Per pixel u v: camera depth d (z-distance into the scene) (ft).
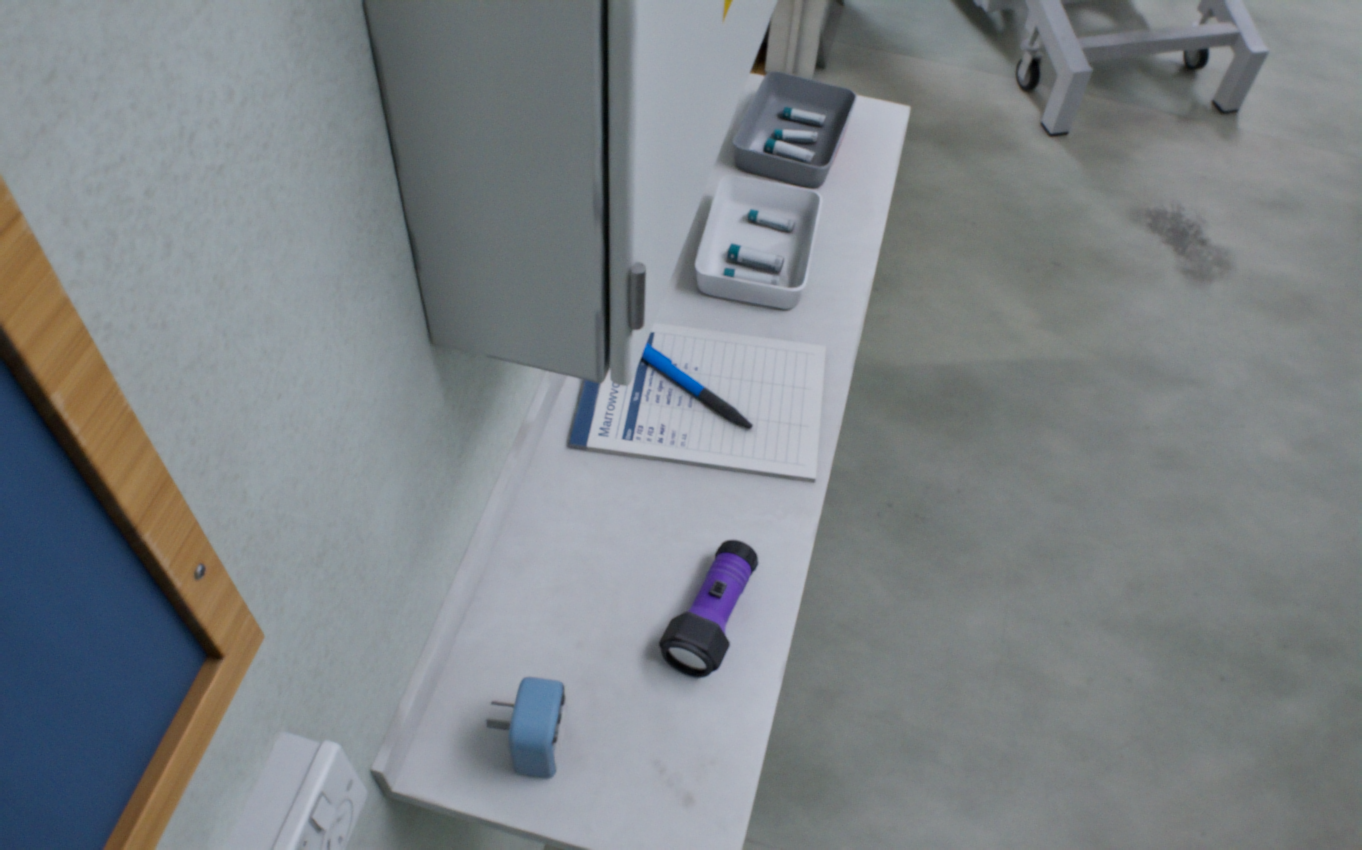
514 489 2.665
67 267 0.978
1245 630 5.981
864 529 6.272
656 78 1.501
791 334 3.043
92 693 1.113
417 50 1.429
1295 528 6.393
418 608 2.238
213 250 1.206
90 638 1.088
